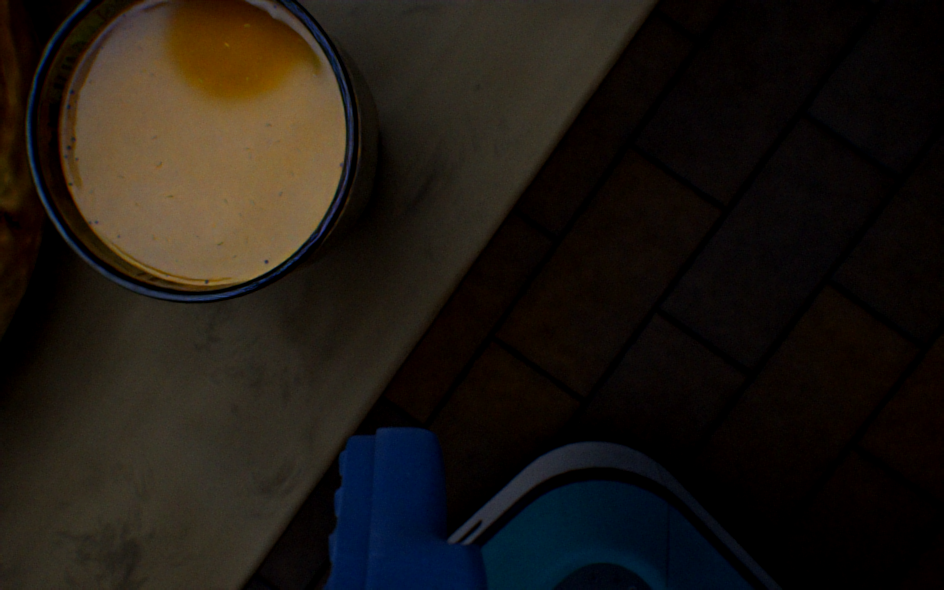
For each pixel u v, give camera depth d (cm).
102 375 39.7
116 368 39.6
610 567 92.1
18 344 39.9
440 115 37.7
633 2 36.7
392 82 37.7
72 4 38.5
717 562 97.2
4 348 40.0
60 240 39.4
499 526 101.1
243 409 39.3
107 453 40.0
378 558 10.2
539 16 37.0
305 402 39.0
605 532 93.7
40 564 40.6
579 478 99.9
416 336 38.5
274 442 39.3
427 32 37.4
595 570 92.3
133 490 40.0
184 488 39.8
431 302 38.3
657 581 92.0
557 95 37.2
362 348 38.7
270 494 39.5
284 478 39.4
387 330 38.5
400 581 9.8
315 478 39.3
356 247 38.4
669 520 96.8
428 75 37.6
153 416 39.7
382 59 37.7
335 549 10.5
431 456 12.2
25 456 40.3
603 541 92.9
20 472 40.4
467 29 37.3
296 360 38.9
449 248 38.0
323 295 38.6
